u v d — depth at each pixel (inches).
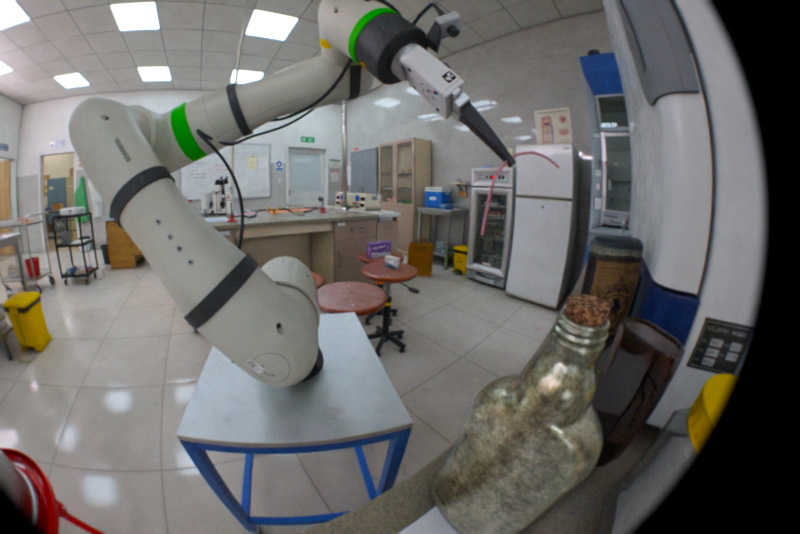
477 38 103.38
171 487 17.80
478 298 88.60
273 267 17.95
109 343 48.57
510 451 2.68
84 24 56.48
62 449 12.84
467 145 128.13
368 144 211.07
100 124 8.60
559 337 2.80
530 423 2.57
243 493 16.81
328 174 244.55
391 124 183.36
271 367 10.29
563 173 63.96
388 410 14.61
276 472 25.63
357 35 11.38
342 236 85.35
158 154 14.09
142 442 24.05
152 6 67.15
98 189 8.98
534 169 74.00
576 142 74.40
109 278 94.66
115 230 108.23
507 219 90.38
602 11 43.60
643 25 2.56
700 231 2.14
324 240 90.69
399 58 11.10
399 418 13.73
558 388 2.40
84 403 25.71
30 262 58.39
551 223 69.37
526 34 82.44
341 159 250.04
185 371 47.02
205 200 92.20
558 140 81.96
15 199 93.19
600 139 49.68
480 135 10.43
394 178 162.04
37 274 61.96
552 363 2.76
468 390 42.34
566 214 64.04
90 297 71.27
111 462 16.90
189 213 10.99
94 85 116.04
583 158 72.54
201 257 10.14
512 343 55.87
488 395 3.83
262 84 16.21
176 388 40.66
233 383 16.84
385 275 57.54
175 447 25.81
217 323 9.76
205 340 61.71
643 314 4.53
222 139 16.91
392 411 14.48
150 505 13.07
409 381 48.41
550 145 67.05
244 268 11.14
